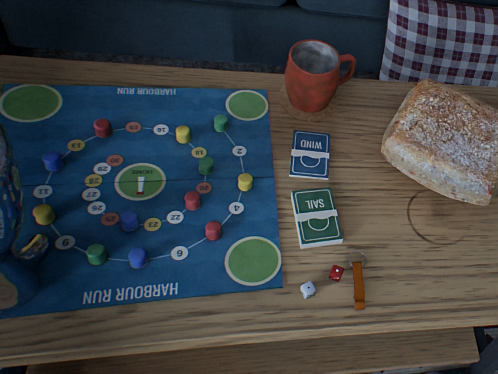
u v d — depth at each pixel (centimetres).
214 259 76.8
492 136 88.1
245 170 86.1
